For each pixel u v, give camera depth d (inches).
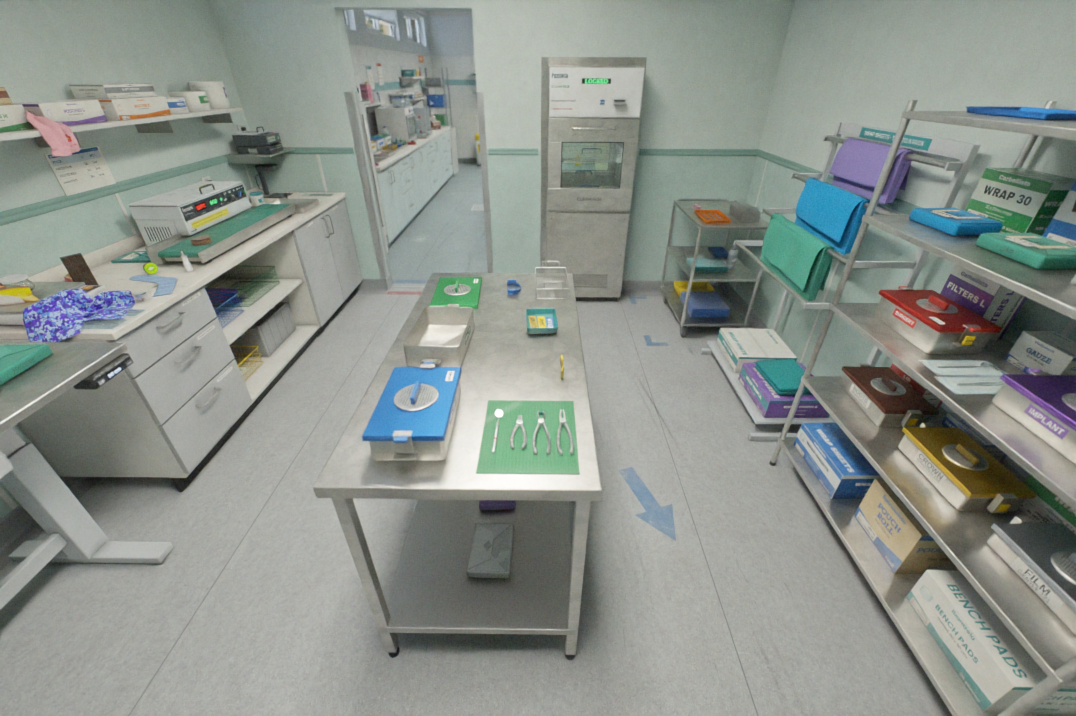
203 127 120.93
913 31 82.24
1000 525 51.55
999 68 66.65
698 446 97.96
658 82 131.91
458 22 349.34
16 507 78.46
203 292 87.67
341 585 71.23
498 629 58.09
